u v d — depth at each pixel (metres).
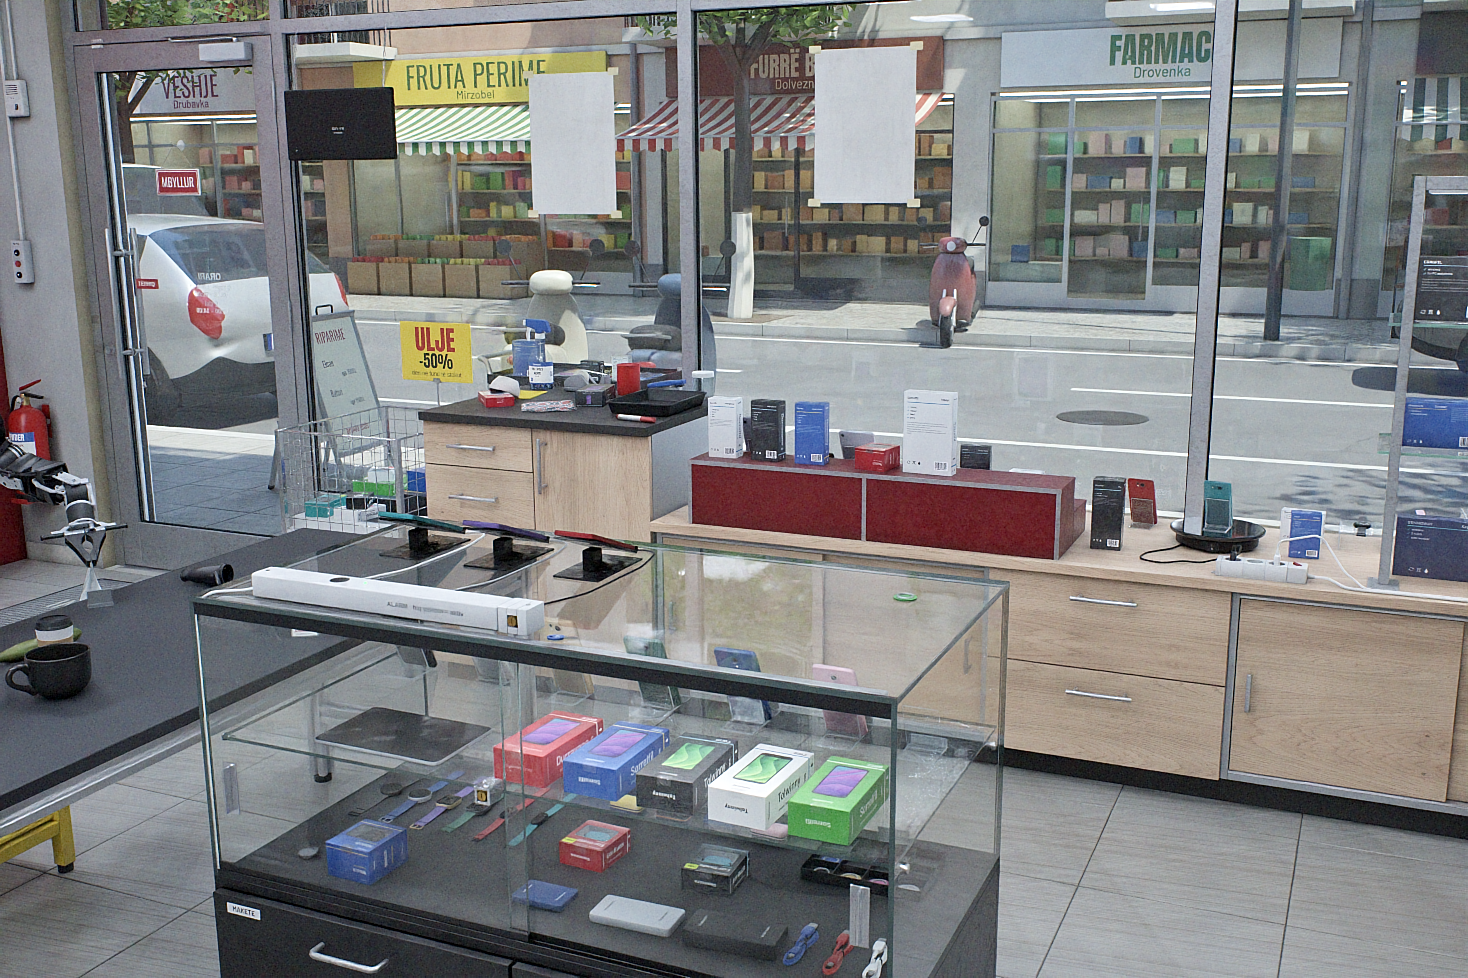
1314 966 2.990
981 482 3.832
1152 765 3.774
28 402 5.954
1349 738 3.580
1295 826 3.632
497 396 4.580
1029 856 3.480
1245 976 2.954
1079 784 3.890
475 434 4.439
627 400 4.526
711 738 2.246
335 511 4.798
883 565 4.022
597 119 4.849
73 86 5.731
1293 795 3.705
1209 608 3.633
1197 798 3.798
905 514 3.926
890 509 3.941
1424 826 3.589
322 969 2.348
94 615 3.074
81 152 5.783
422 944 2.249
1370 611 3.498
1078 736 3.841
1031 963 3.007
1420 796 3.539
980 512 3.839
